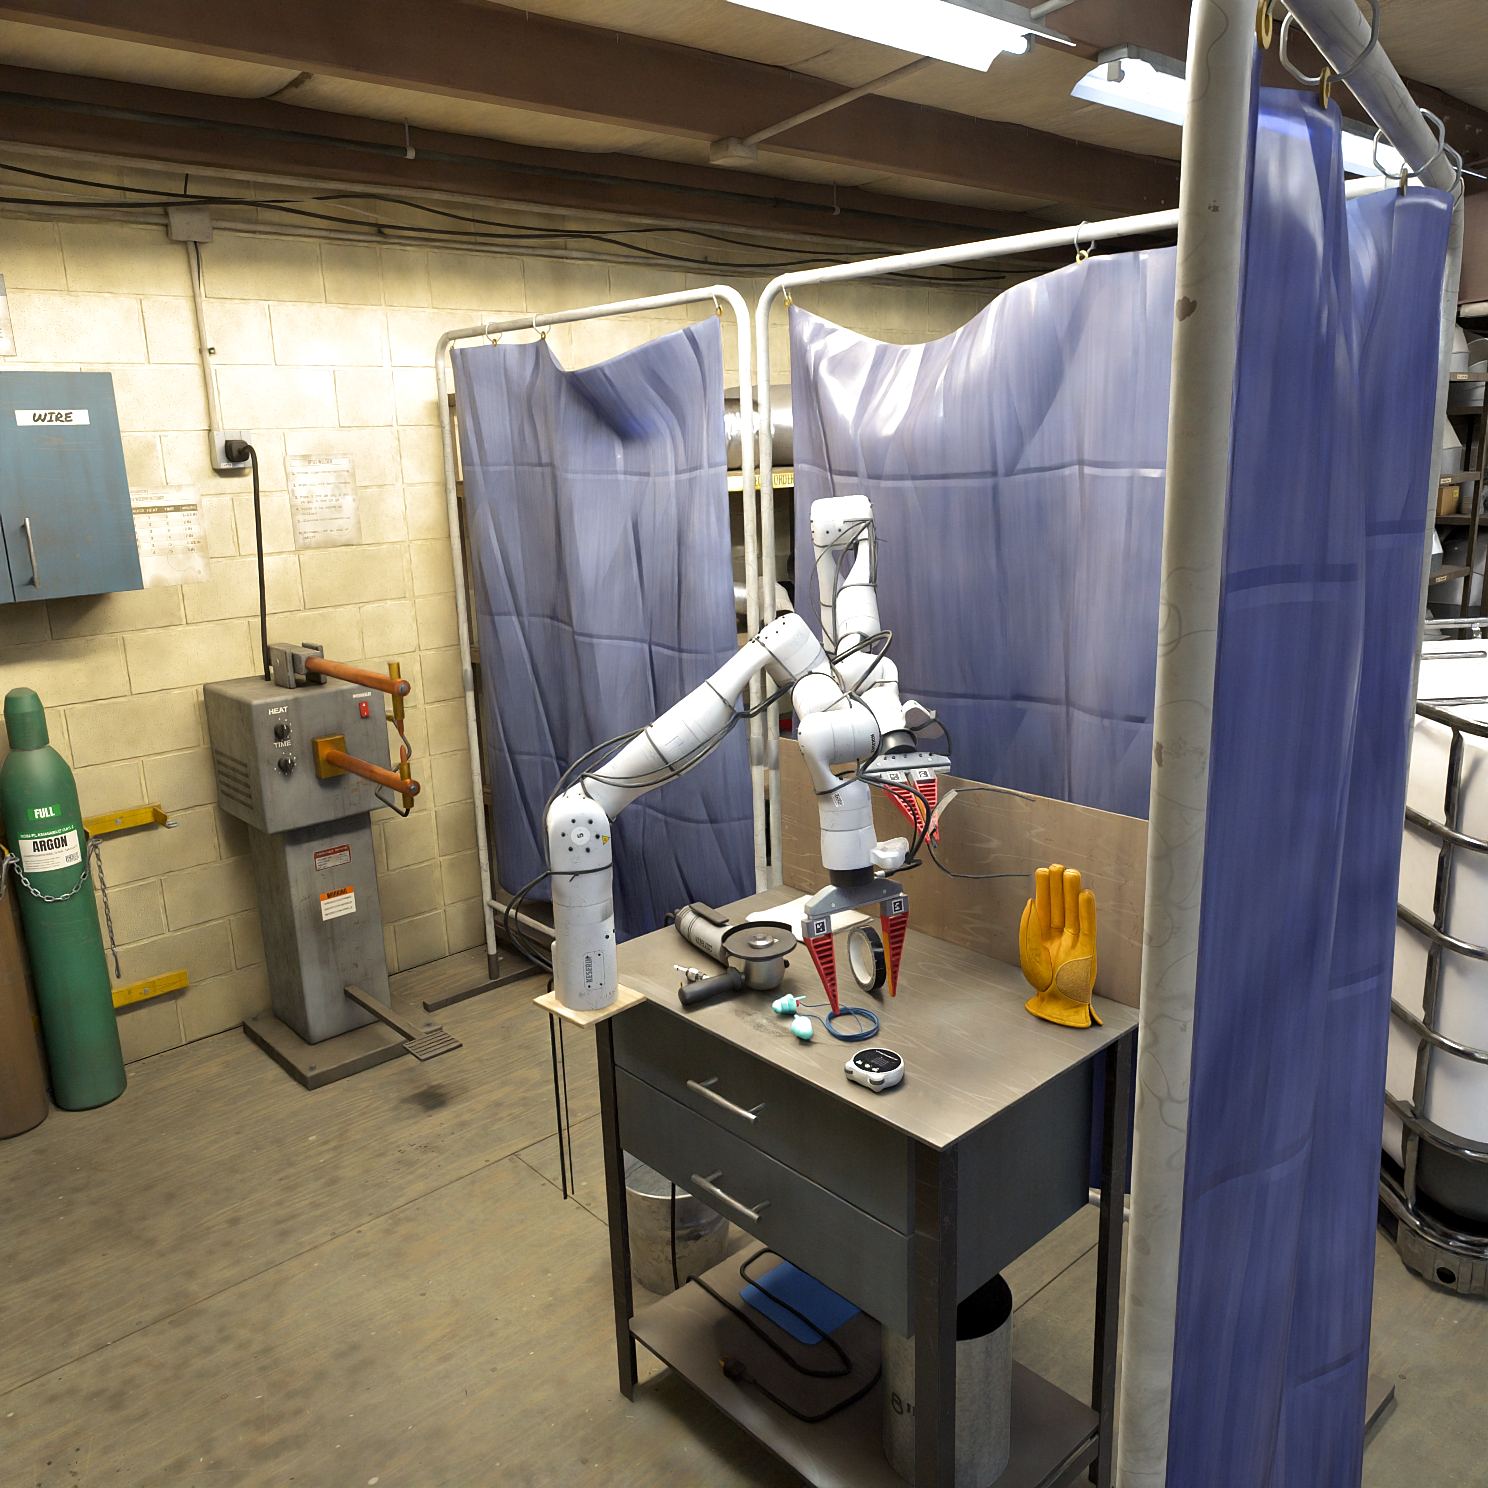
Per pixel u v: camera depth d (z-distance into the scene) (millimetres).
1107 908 1858
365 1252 2723
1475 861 2338
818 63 3478
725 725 1838
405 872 4118
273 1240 2775
